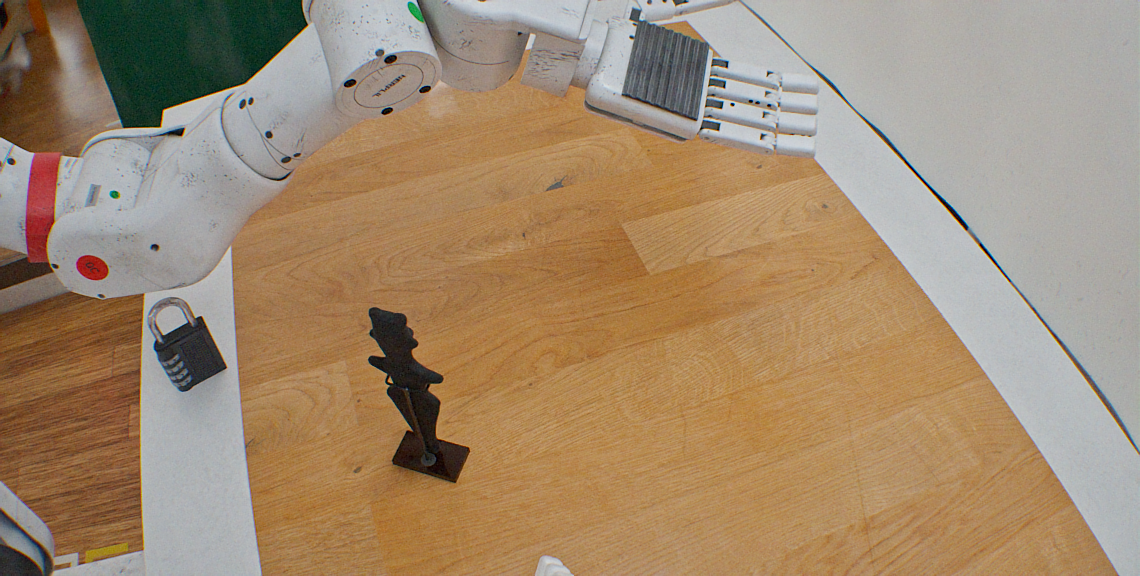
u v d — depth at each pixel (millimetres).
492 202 869
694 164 903
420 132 962
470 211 861
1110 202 605
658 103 556
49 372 1718
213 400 705
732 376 706
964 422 659
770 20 1118
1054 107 641
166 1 1344
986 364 702
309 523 620
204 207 568
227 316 775
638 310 760
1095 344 668
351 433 678
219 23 1423
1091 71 580
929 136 849
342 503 632
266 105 530
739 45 1084
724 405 686
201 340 692
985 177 777
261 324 764
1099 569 548
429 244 830
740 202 858
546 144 935
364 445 670
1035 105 667
